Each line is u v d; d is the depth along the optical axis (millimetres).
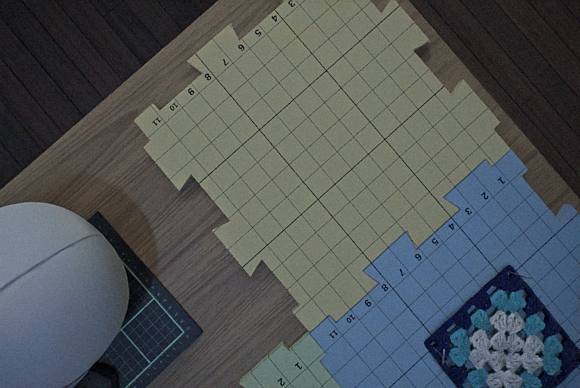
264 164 424
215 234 421
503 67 1209
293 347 419
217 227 425
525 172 435
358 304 419
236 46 428
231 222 422
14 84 1201
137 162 433
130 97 436
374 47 429
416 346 418
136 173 433
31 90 1201
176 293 429
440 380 417
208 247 430
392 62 428
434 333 413
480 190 424
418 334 418
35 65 1203
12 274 272
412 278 420
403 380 416
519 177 424
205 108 426
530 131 1202
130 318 425
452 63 439
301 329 428
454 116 427
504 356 407
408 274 420
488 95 438
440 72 438
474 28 1213
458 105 427
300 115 426
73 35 1208
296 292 419
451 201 423
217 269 430
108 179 433
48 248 296
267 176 423
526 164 435
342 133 425
